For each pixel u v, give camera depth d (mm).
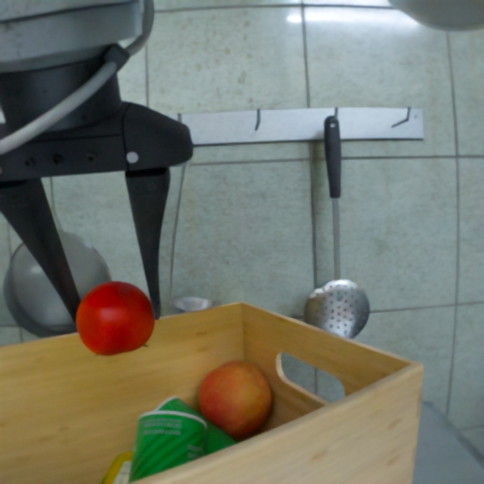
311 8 575
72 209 603
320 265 613
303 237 610
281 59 583
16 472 350
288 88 588
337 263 566
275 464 201
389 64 584
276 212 606
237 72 585
